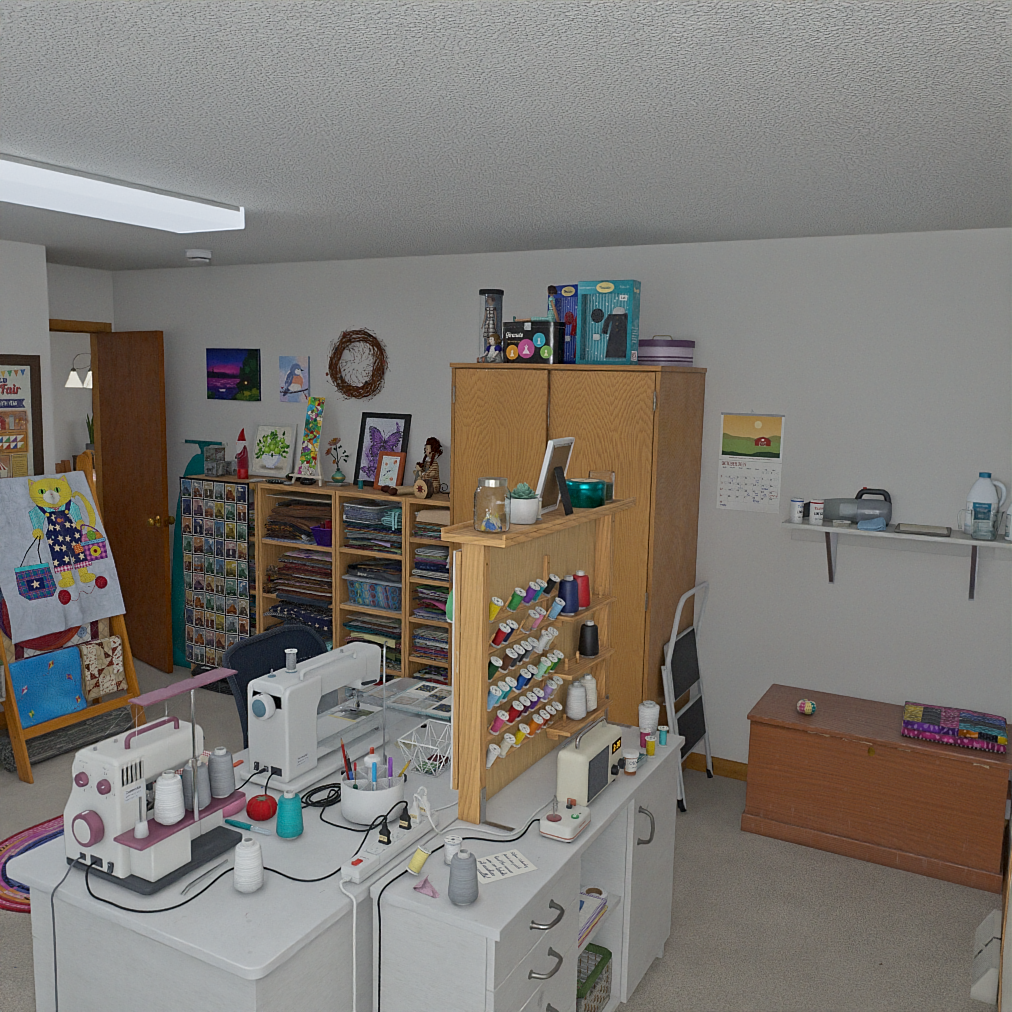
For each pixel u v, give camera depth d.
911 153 2.459
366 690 2.998
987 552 3.739
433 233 4.060
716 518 4.271
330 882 2.037
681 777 3.999
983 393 3.700
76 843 2.046
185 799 2.071
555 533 2.672
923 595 3.888
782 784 3.767
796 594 4.136
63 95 2.088
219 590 5.300
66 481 4.591
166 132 2.399
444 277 4.811
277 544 5.099
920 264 3.756
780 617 4.181
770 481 4.132
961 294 3.699
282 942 1.821
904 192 2.969
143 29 1.667
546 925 2.034
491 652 2.312
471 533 2.253
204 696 5.302
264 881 2.036
